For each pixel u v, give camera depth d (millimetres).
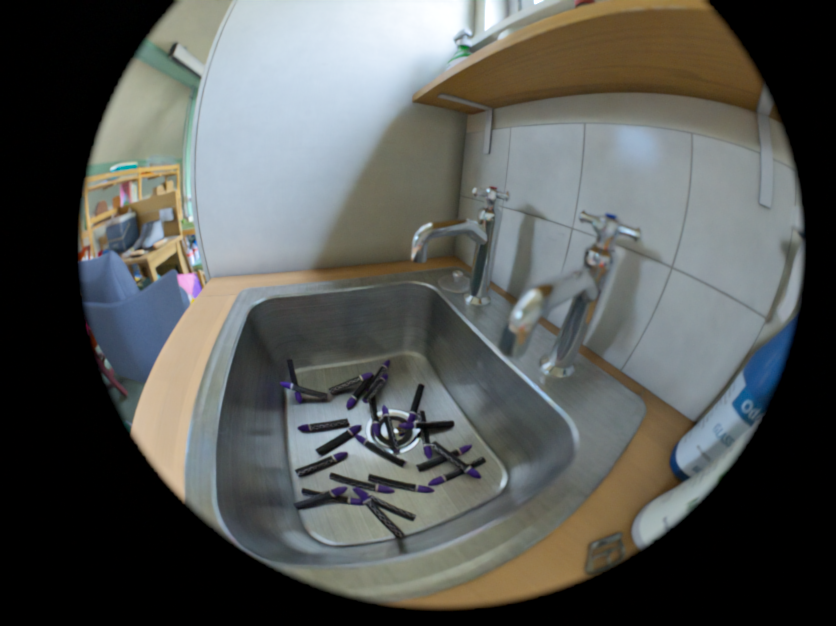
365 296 387
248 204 321
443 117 451
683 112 107
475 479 194
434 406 329
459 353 332
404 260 526
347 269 444
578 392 182
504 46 162
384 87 371
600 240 171
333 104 340
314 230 407
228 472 51
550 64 174
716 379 71
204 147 229
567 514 56
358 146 395
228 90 213
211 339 172
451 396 350
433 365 416
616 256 164
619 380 187
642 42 70
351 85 340
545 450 160
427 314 425
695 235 124
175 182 2418
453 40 346
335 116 351
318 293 344
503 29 281
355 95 352
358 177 417
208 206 272
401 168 451
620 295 215
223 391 119
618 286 218
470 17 368
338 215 422
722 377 64
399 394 347
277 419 209
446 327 368
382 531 101
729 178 74
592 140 227
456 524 98
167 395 62
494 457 230
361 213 444
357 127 380
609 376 193
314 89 309
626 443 101
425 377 395
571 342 197
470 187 489
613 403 155
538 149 313
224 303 248
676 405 110
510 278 401
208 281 306
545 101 286
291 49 246
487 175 433
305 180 368
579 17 83
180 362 111
